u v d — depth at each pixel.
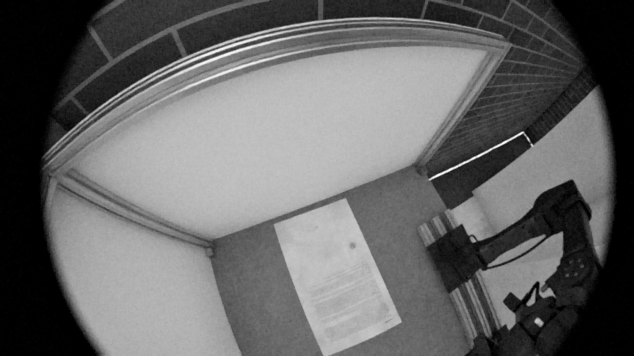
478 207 1.586
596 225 0.390
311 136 0.368
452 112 0.497
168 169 0.270
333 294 0.564
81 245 0.148
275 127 0.308
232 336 0.474
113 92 0.188
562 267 0.141
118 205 0.246
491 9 0.289
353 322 0.525
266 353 0.466
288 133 0.334
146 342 0.188
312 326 0.516
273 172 0.421
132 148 0.199
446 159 1.353
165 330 0.249
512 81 0.658
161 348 0.211
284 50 0.180
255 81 0.221
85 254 0.151
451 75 0.351
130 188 0.252
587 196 0.576
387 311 0.539
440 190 1.661
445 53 0.286
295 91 0.262
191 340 0.303
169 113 0.195
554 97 1.306
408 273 0.595
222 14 0.196
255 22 0.228
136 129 0.182
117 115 0.131
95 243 0.179
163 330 0.244
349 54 0.238
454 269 0.563
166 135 0.218
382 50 0.248
